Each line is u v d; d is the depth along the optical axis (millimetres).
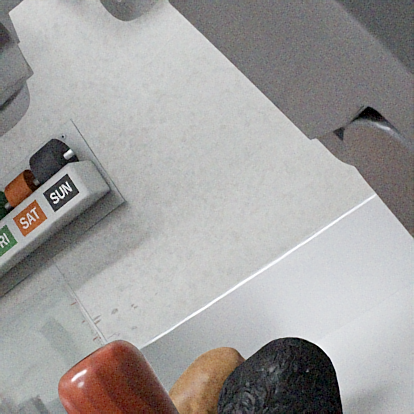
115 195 743
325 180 679
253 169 699
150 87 718
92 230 761
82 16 730
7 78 138
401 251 637
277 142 688
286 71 52
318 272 663
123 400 176
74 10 732
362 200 646
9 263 747
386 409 390
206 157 711
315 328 672
